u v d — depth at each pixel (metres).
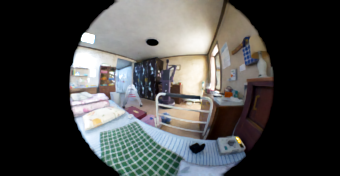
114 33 0.800
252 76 0.277
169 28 1.053
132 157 0.128
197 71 2.451
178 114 1.568
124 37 1.100
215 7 0.305
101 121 0.231
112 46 1.296
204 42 1.444
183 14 0.631
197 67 2.437
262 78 0.100
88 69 0.886
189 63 2.554
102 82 1.508
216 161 0.100
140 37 1.287
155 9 0.511
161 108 1.930
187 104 2.359
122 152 0.132
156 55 2.716
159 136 0.317
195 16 0.632
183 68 2.673
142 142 0.241
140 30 1.011
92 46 0.745
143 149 0.195
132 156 0.134
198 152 0.171
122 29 0.791
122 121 0.388
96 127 0.185
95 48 0.920
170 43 1.729
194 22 0.793
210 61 1.898
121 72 4.370
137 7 0.385
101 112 0.283
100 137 0.138
